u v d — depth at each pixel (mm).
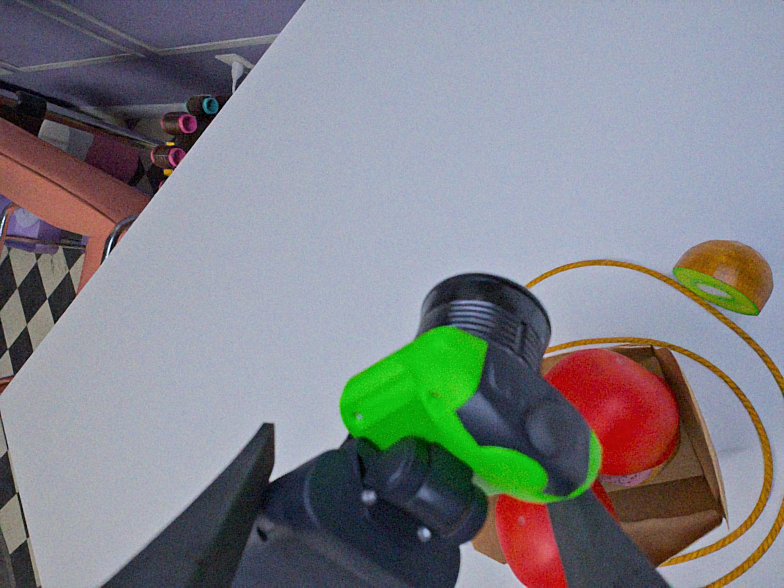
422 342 124
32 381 877
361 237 536
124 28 1341
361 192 540
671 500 340
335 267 551
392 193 519
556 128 437
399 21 528
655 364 386
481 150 471
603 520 123
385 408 137
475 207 471
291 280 583
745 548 351
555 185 434
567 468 115
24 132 1104
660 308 387
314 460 135
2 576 2700
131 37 1380
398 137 520
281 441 575
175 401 676
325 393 547
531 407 116
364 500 135
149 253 727
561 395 125
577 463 119
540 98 446
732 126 370
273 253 600
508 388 116
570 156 429
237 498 123
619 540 117
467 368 115
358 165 544
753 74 366
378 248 524
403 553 138
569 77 434
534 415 112
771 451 347
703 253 333
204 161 677
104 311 777
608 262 404
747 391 356
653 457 246
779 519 338
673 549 276
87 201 1230
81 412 792
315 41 588
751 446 352
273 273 598
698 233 377
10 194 1374
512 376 118
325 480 134
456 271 477
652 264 392
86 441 779
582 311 416
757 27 366
